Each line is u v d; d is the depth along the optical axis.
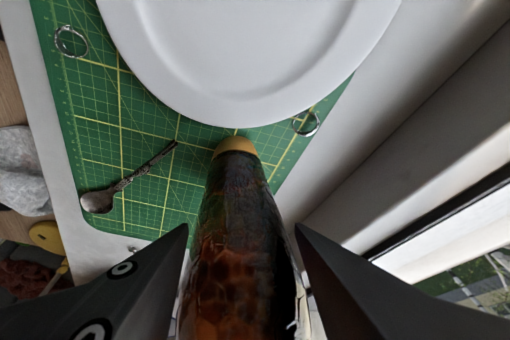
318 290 0.062
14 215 0.488
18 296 1.466
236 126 0.146
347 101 0.148
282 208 0.224
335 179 0.193
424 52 0.126
